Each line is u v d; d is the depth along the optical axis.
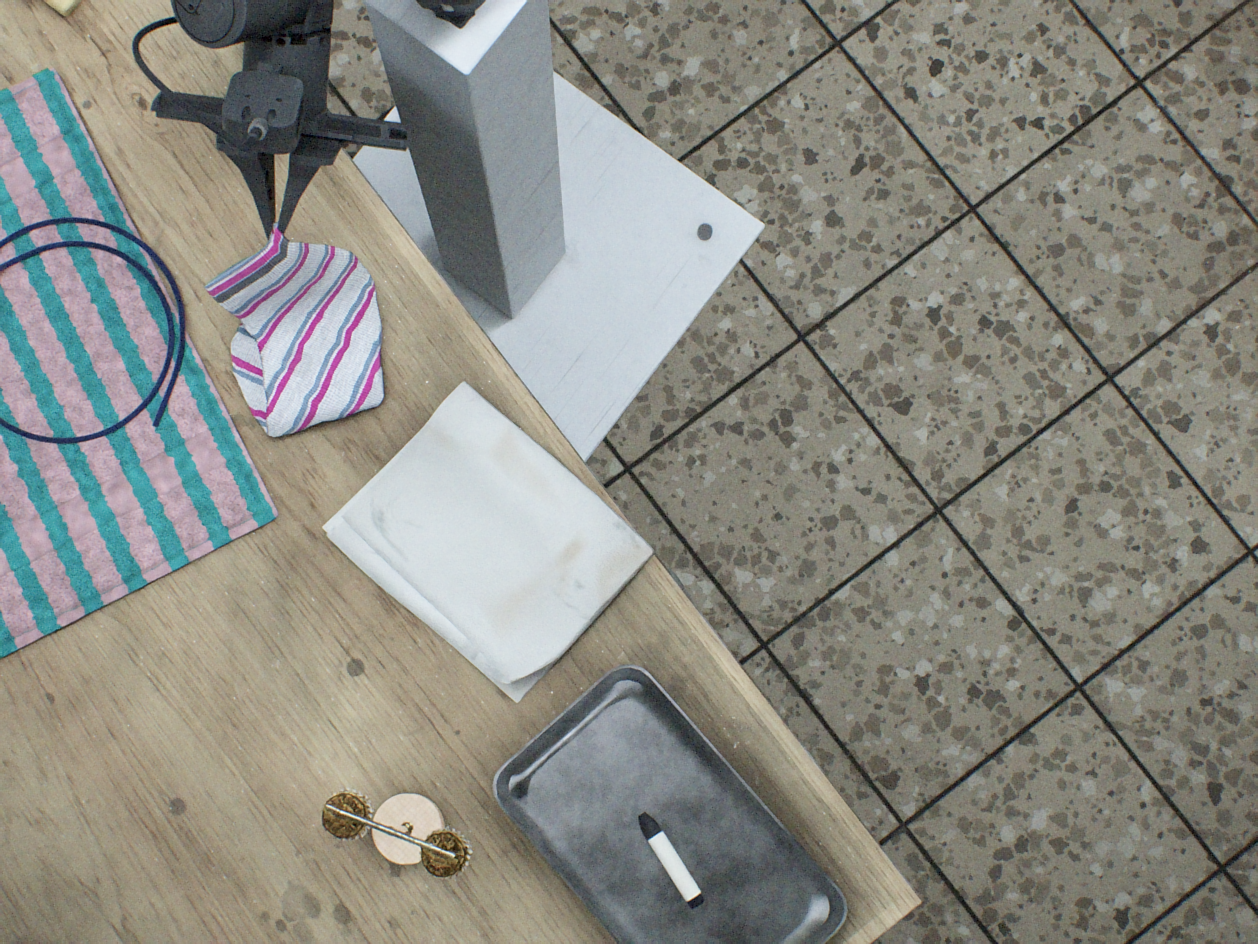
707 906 1.510
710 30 2.498
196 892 1.513
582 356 2.427
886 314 2.449
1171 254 2.461
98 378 1.562
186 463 1.553
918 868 2.355
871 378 2.437
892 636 2.394
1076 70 2.493
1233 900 2.352
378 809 1.497
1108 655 2.392
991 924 2.347
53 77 1.596
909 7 2.504
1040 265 2.458
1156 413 2.433
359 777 1.526
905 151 2.478
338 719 1.532
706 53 2.494
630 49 2.494
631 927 1.506
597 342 2.429
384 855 1.492
